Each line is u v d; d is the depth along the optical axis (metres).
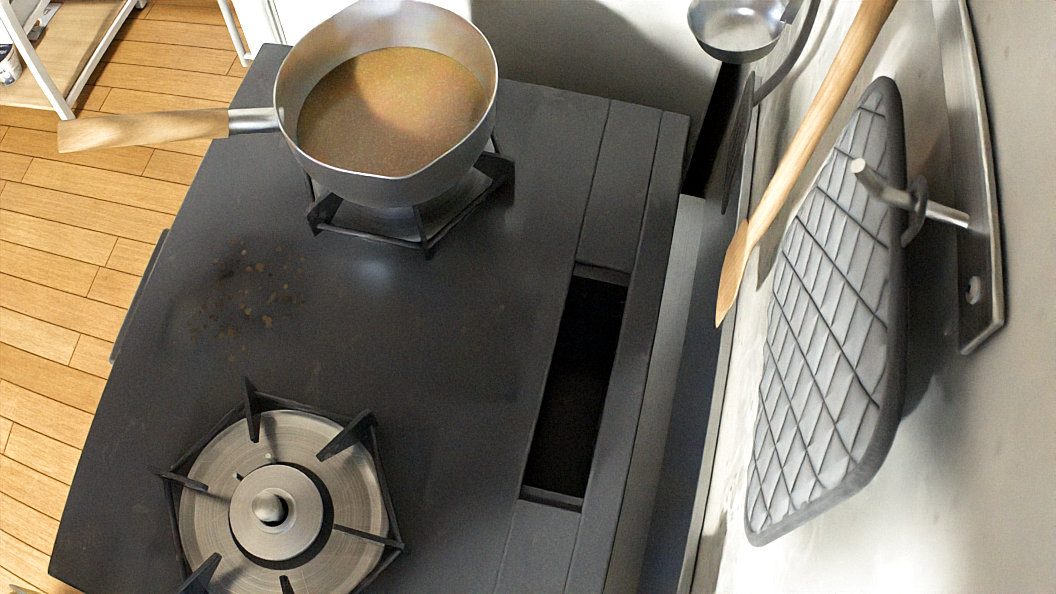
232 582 0.577
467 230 0.705
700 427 0.611
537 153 0.739
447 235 0.703
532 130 0.749
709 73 0.862
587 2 0.811
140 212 1.645
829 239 0.291
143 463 0.617
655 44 0.843
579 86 0.938
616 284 0.692
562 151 0.740
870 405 0.214
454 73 0.695
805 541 0.321
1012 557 0.154
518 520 0.603
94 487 0.607
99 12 1.815
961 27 0.233
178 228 0.707
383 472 0.604
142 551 0.586
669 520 0.652
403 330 0.667
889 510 0.241
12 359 1.501
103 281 1.576
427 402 0.641
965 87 0.228
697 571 0.532
